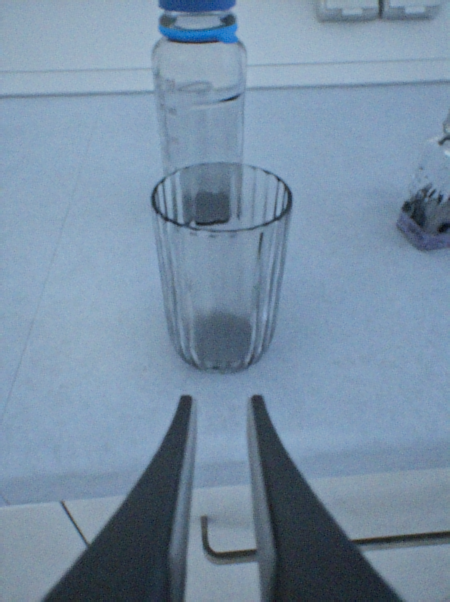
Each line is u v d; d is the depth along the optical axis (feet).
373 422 0.738
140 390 0.788
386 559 1.573
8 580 1.369
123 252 1.095
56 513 1.063
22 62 1.947
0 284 1.006
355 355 0.846
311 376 0.809
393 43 2.052
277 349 0.858
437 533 1.122
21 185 1.352
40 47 1.956
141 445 0.711
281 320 0.917
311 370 0.820
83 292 0.985
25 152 1.526
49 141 1.594
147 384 0.798
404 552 1.532
